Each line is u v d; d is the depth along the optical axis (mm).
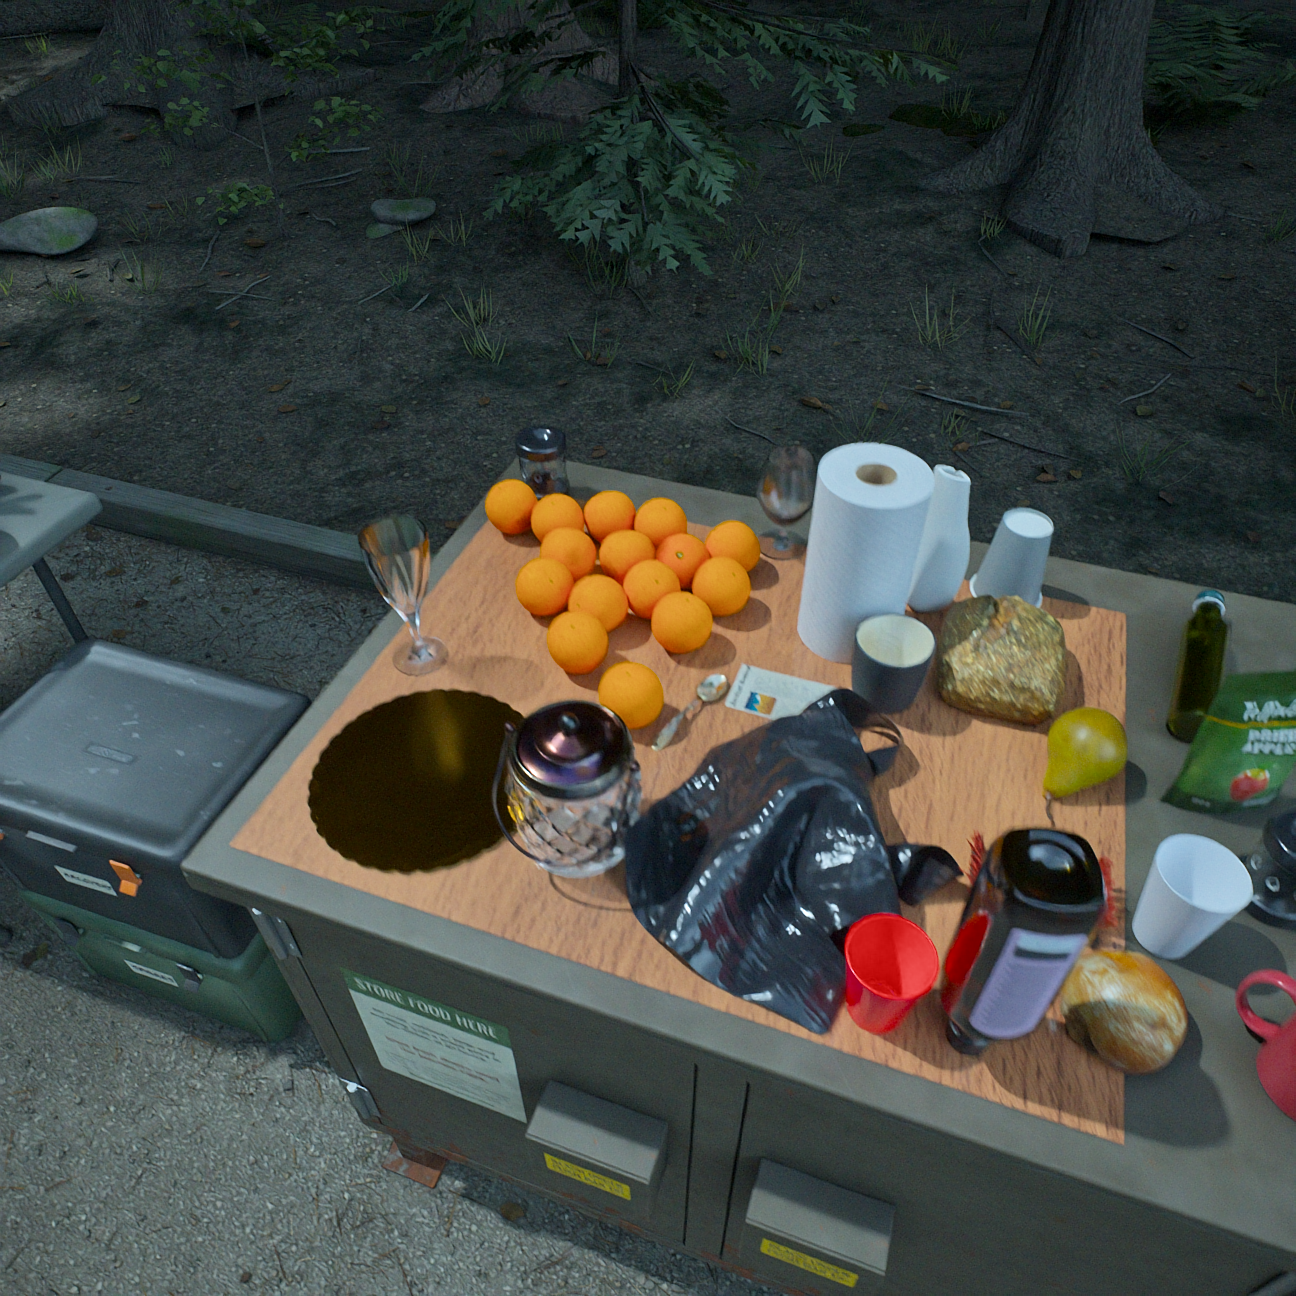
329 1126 1701
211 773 1510
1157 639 1207
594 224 3179
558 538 1243
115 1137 1689
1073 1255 948
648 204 3331
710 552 1263
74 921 1698
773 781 942
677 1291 1521
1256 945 906
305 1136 1689
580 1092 1100
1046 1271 995
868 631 1109
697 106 4178
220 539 2813
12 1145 1676
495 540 1354
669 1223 1317
